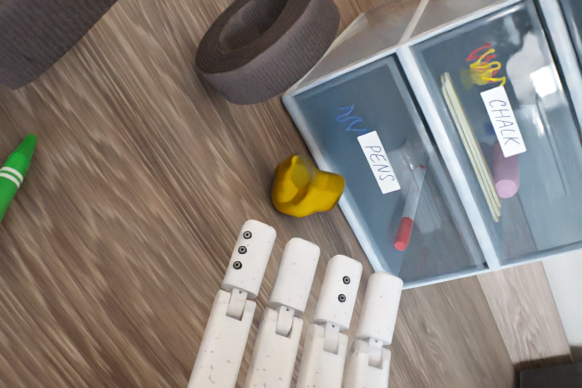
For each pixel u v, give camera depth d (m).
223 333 0.182
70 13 0.141
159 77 0.269
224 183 0.292
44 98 0.204
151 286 0.227
